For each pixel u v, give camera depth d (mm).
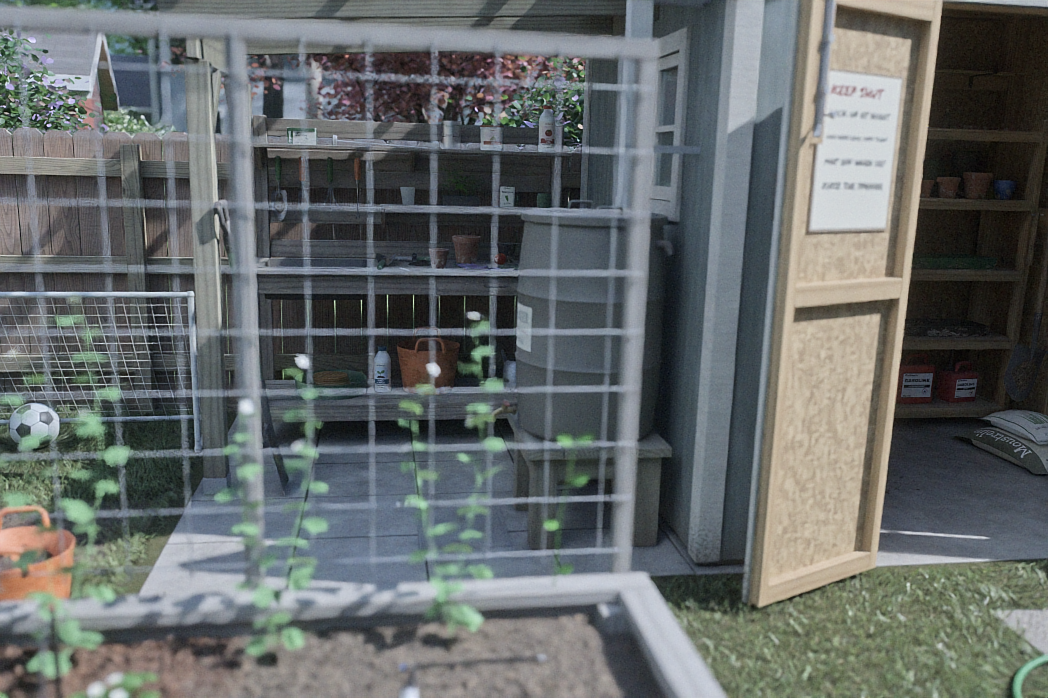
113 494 3777
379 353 4655
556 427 3277
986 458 4585
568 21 4188
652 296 3229
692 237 3279
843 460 3064
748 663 2625
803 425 2911
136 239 4780
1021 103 5138
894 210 2955
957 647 2702
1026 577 3204
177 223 4880
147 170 4764
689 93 3302
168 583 3001
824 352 2899
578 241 3119
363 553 3273
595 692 1783
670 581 3131
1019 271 4948
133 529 3447
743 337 3078
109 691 1689
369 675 1810
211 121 3509
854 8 2645
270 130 4627
